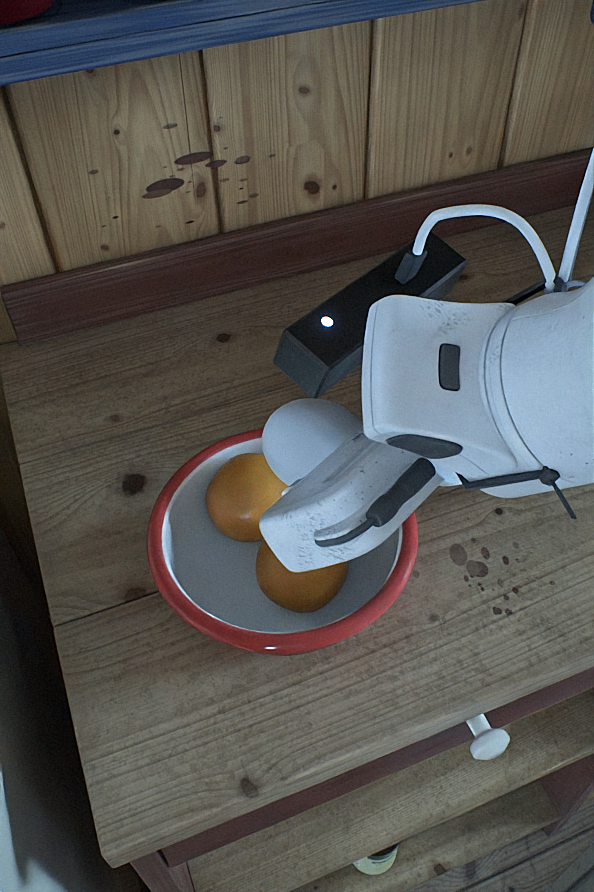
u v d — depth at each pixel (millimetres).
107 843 498
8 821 521
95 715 554
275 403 758
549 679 583
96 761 533
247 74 724
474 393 337
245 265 853
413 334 336
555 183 940
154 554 554
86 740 543
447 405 332
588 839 1282
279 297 867
